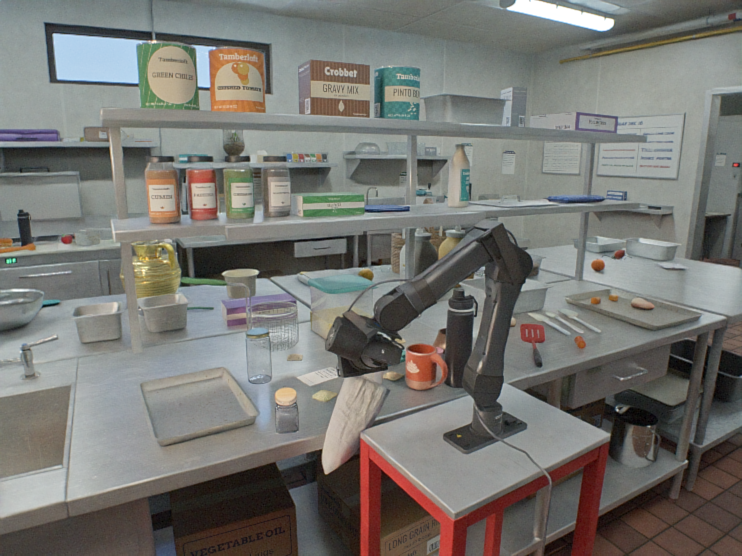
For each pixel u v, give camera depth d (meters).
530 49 5.660
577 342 1.625
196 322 1.865
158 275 2.006
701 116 4.303
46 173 3.572
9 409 1.268
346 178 5.034
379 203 5.203
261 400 1.261
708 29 4.153
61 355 1.530
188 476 0.975
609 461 2.136
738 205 7.716
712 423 2.380
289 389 1.118
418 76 1.640
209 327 1.810
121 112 1.171
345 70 1.512
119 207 1.450
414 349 1.368
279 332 1.764
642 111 4.788
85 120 3.832
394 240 2.659
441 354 1.480
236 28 4.237
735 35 3.972
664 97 4.577
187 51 1.294
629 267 2.895
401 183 5.361
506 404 1.172
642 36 4.446
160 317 1.734
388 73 1.604
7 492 0.882
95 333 1.633
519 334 1.756
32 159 3.710
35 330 1.753
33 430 1.306
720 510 2.117
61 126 3.760
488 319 0.971
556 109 5.703
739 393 2.594
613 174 5.141
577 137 1.946
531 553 1.720
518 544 1.665
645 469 2.073
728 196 7.838
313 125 1.415
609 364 1.640
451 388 1.336
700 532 1.989
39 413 1.306
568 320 1.913
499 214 1.825
